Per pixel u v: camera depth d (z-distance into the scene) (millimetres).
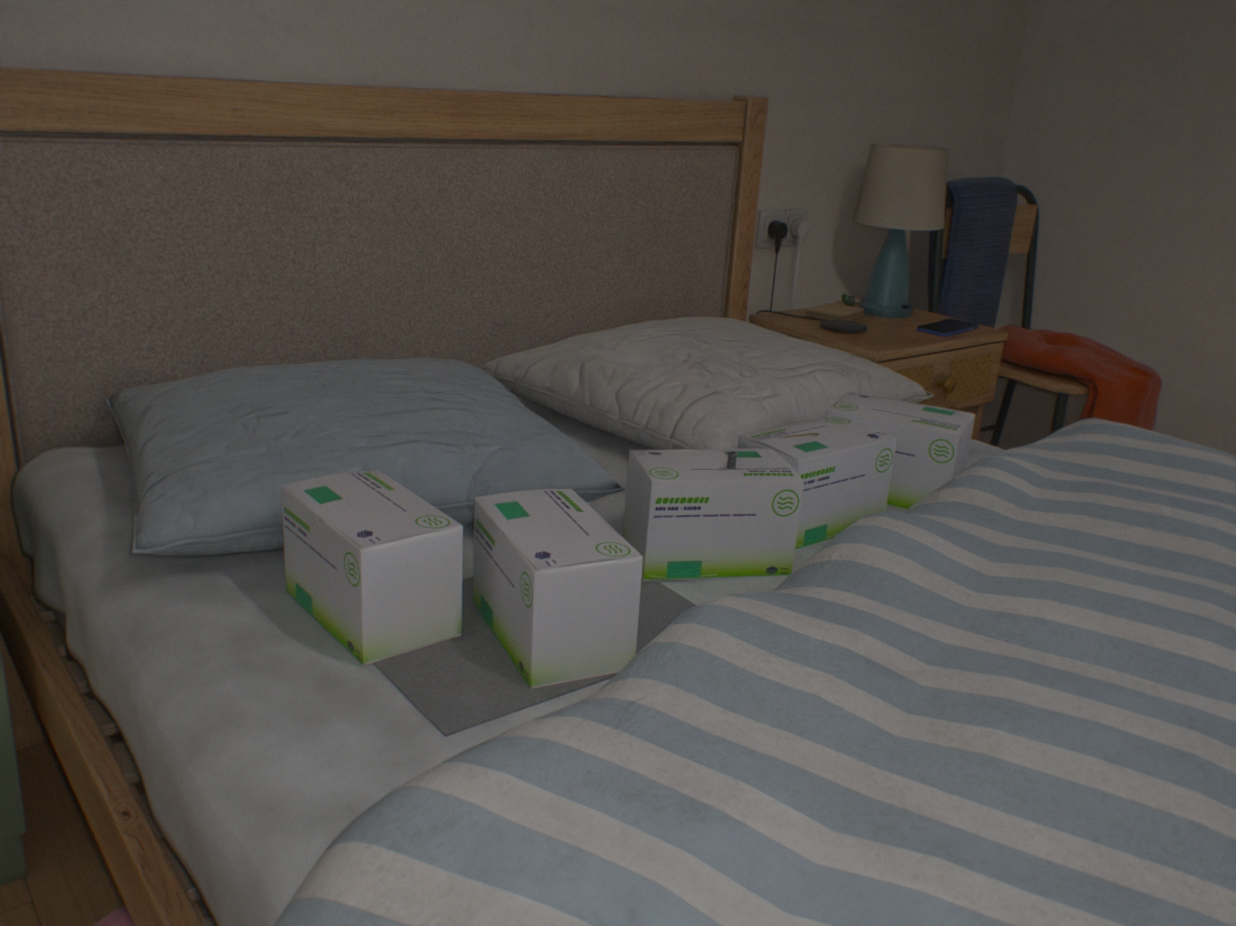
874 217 2404
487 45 1918
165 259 1638
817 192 2527
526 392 1849
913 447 1549
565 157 2007
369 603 1072
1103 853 758
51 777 1677
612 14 2051
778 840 742
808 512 1420
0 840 1411
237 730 983
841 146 2528
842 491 1450
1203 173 2519
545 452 1409
